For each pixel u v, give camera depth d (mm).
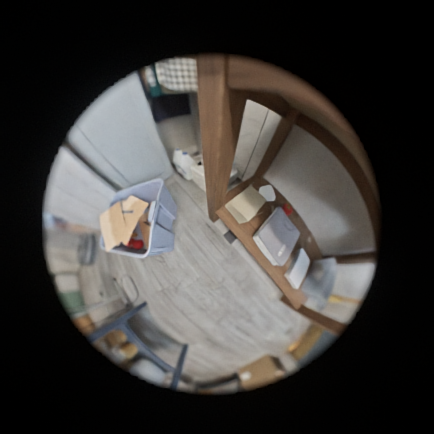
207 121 95
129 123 170
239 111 71
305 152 213
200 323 404
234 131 113
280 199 511
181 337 329
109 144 174
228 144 139
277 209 414
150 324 347
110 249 289
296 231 373
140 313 379
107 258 526
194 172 618
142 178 590
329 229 275
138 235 633
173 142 734
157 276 531
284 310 393
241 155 621
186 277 542
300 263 328
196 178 648
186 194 770
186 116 509
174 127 567
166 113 344
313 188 295
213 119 85
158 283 512
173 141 722
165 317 403
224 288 517
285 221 399
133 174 492
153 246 347
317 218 352
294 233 369
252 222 450
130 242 540
